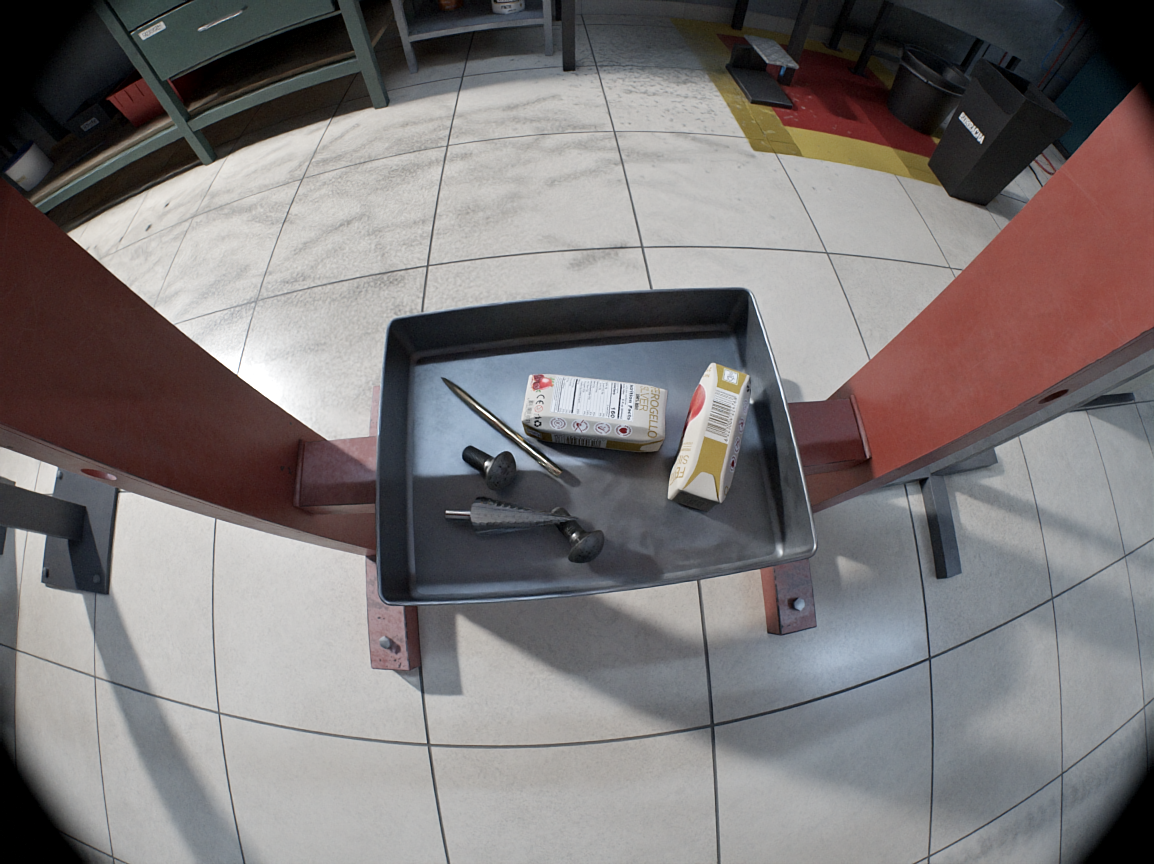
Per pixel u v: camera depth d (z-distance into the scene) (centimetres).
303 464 35.8
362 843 46.0
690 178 88.9
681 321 39.2
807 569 57.2
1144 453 68.6
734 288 35.0
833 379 72.7
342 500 34.9
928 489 63.8
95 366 14.3
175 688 51.8
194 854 40.5
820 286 79.6
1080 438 69.8
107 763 43.8
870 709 54.0
